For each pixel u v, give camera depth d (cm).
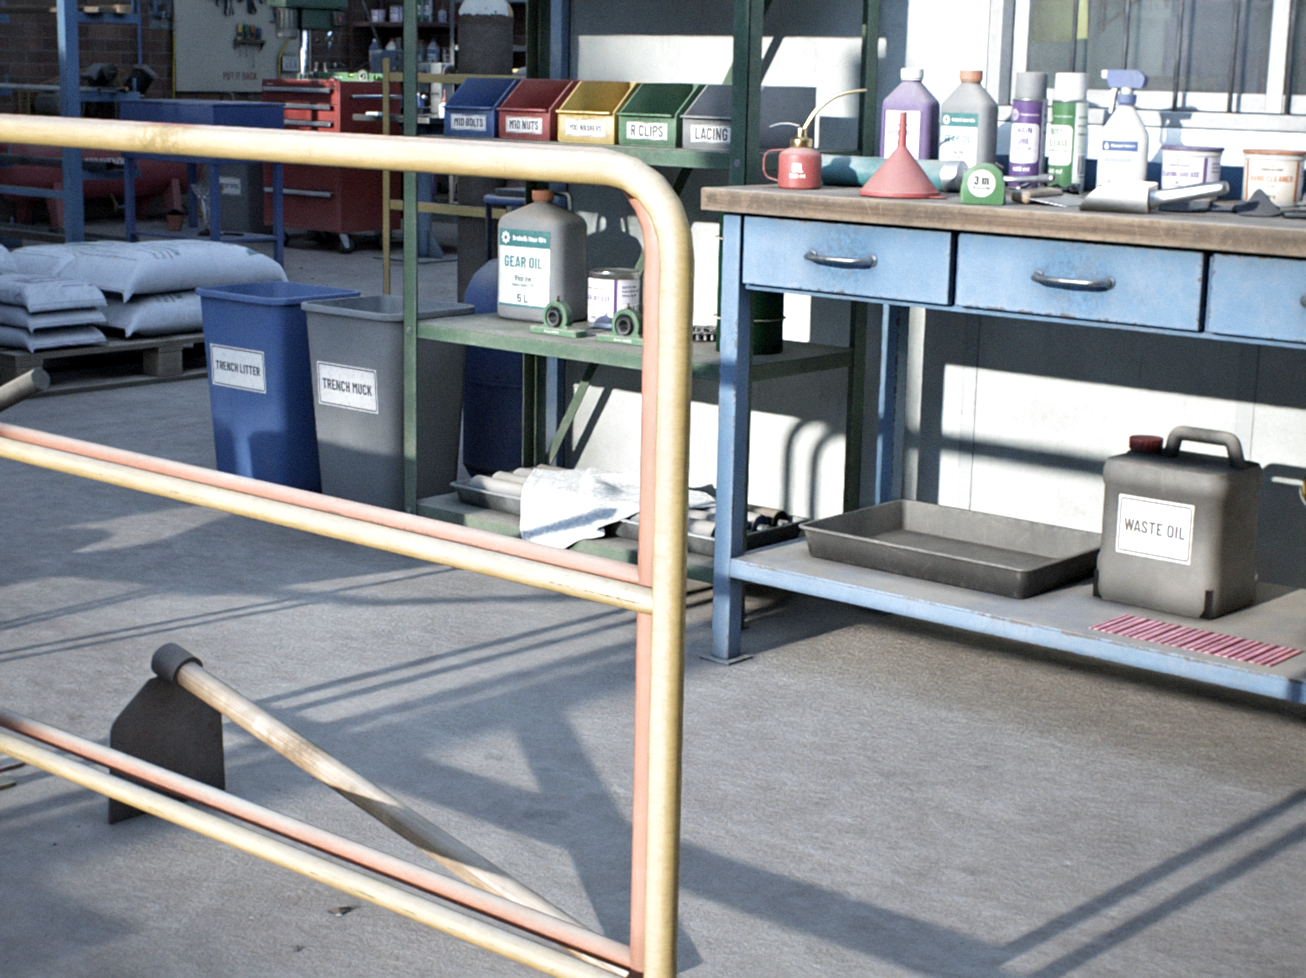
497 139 441.3
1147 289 325.8
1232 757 344.2
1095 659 400.1
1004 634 351.7
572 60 487.3
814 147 420.1
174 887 281.0
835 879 288.8
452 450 505.4
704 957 262.6
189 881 283.2
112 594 432.5
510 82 469.4
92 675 375.9
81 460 254.3
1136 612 356.2
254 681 374.5
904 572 377.7
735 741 346.9
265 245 1239.5
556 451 496.8
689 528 428.1
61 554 466.0
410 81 451.8
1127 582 359.3
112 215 1418.5
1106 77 377.7
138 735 304.6
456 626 413.8
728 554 388.9
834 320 448.3
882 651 402.5
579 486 458.4
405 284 461.5
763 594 444.1
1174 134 391.3
